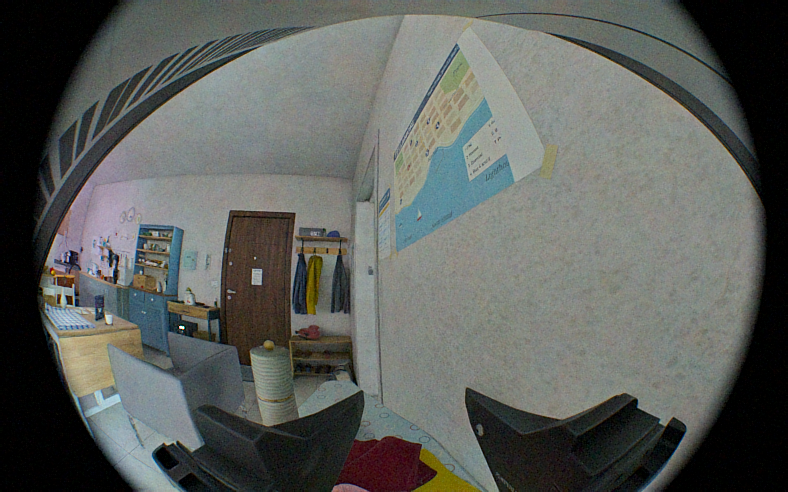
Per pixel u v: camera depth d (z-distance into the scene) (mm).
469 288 330
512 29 188
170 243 1834
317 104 1577
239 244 2289
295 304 2262
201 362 615
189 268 1872
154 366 346
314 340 2122
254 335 2082
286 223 2578
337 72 1267
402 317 639
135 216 1567
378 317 945
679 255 54
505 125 249
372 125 1538
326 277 2595
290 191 2691
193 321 1774
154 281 1567
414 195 590
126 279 1126
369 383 1737
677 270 54
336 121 1837
